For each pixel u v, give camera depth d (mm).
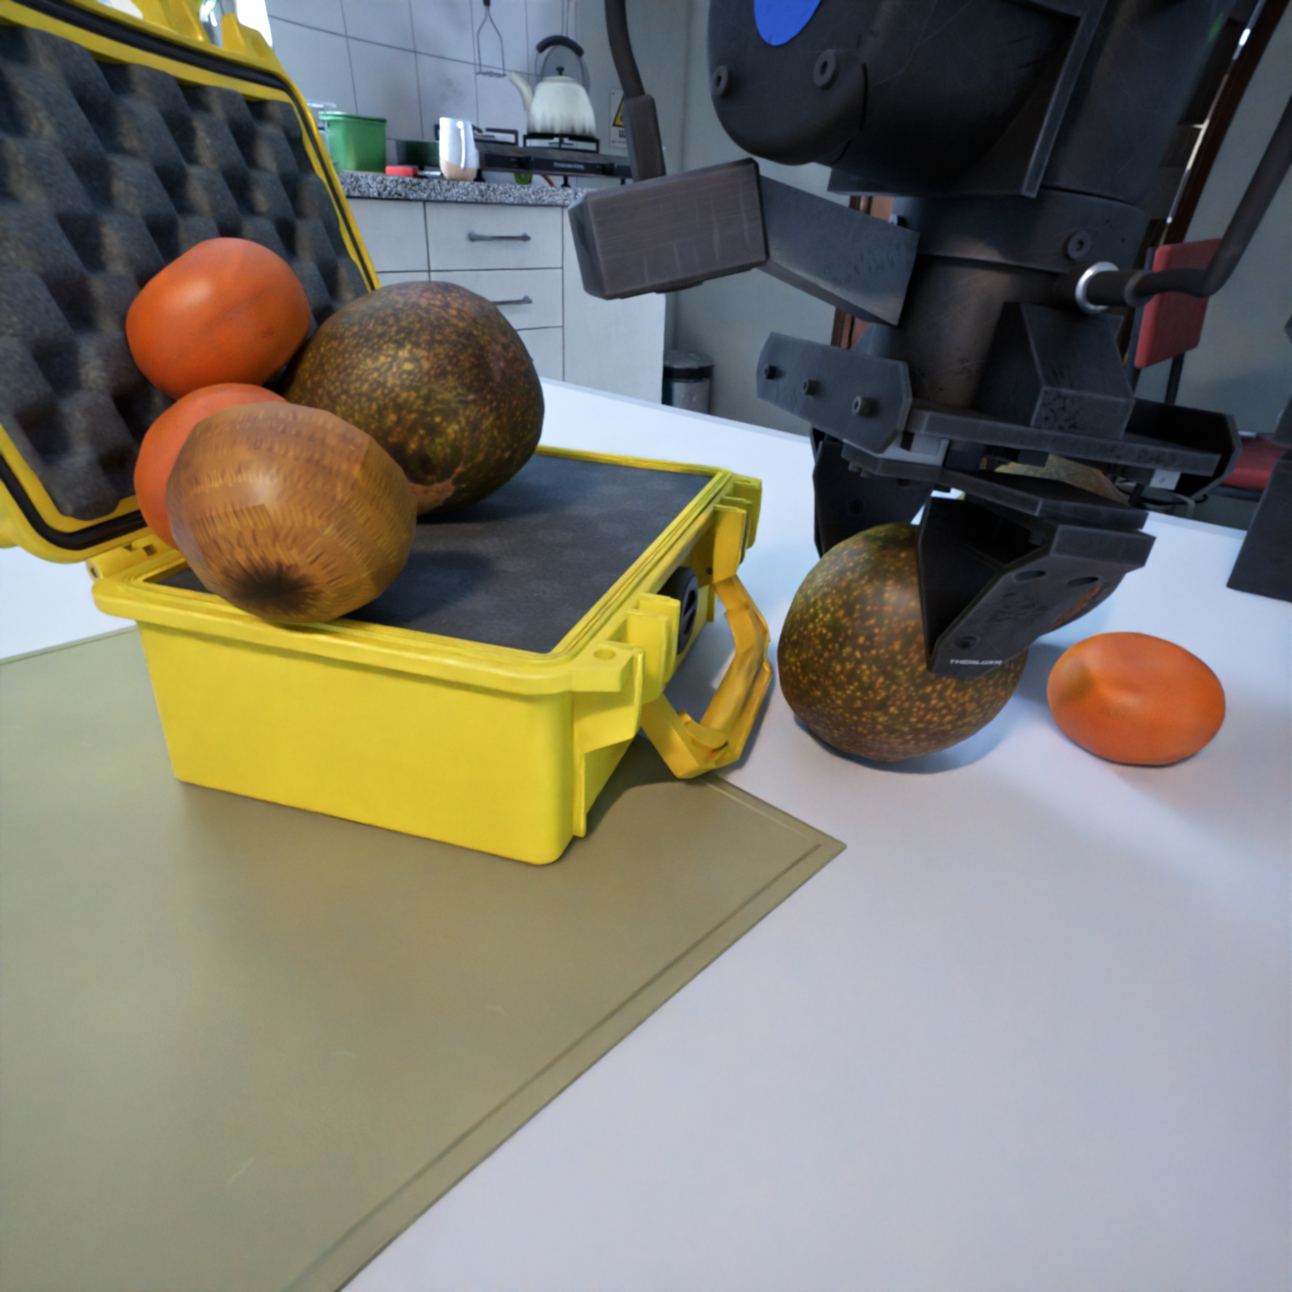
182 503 203
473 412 276
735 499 347
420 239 2065
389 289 282
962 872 261
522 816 244
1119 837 279
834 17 176
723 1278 162
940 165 205
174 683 261
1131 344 1805
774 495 593
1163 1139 191
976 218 220
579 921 235
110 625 381
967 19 177
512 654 220
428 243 2083
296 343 275
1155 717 294
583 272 240
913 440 210
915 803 290
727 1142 184
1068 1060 206
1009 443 207
